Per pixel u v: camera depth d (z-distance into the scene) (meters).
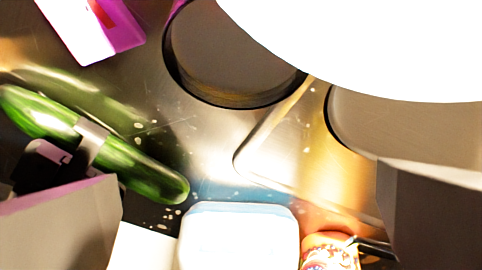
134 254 1.908
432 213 0.081
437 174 0.082
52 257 0.081
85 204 0.092
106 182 0.104
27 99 0.428
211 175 0.519
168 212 0.573
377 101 0.532
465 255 0.073
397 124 0.525
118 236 1.952
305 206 0.546
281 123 0.455
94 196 0.096
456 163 0.535
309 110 0.441
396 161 0.101
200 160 0.502
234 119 0.457
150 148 0.494
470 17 0.105
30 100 0.428
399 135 0.516
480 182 0.072
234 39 0.287
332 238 0.568
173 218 0.581
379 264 0.624
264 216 0.525
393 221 0.098
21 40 0.408
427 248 0.085
